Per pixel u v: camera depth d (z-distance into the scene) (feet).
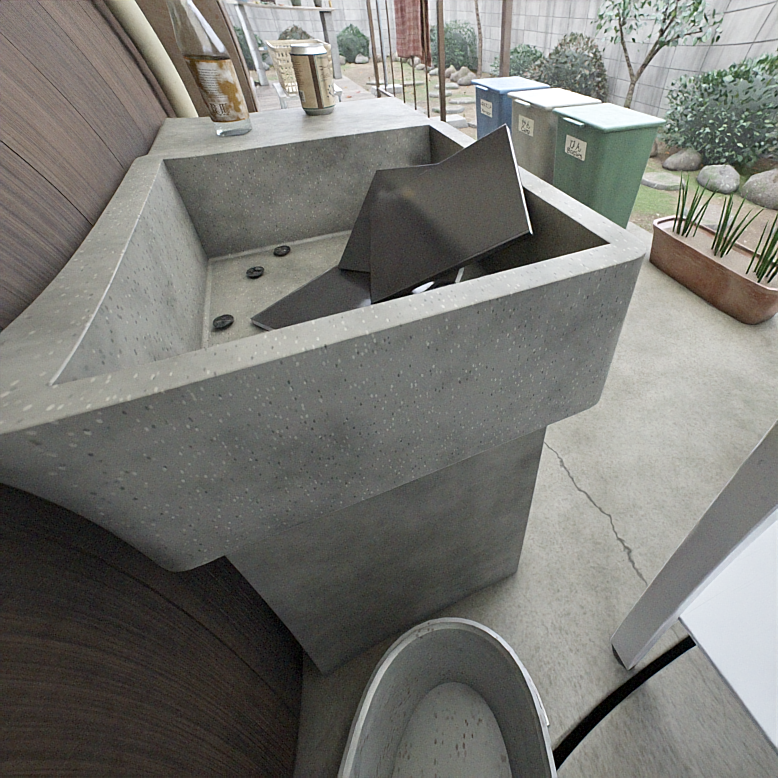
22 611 0.918
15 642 0.914
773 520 1.313
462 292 1.012
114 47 2.516
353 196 2.332
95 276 1.082
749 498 1.260
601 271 1.103
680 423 3.709
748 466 1.230
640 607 2.010
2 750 0.931
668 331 4.703
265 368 0.840
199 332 1.678
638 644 2.138
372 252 1.865
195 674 1.366
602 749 2.228
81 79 1.887
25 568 0.918
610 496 3.184
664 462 3.405
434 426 1.195
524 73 19.553
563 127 5.913
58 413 0.737
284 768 2.087
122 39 2.748
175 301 1.486
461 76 23.884
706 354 4.402
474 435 1.312
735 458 3.420
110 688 1.088
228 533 1.092
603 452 3.489
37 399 0.764
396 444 1.169
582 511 3.095
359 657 2.425
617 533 2.961
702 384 4.070
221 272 2.111
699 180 11.249
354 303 1.804
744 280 4.567
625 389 4.033
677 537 2.930
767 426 3.669
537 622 2.541
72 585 0.989
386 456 1.182
